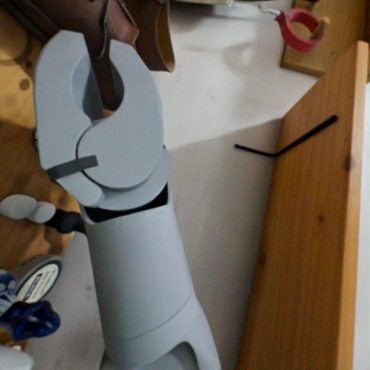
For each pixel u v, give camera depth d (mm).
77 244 299
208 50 411
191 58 404
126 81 97
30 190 186
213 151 350
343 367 129
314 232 187
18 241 190
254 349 233
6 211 159
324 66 390
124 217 86
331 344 136
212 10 443
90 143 80
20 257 198
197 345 85
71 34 99
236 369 265
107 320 81
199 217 317
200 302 285
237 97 383
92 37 140
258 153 346
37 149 177
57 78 81
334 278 150
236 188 333
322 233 176
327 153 203
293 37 344
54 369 257
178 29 423
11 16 131
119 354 77
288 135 317
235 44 419
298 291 186
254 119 371
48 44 89
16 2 119
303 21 377
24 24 133
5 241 176
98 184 85
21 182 174
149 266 85
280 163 317
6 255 181
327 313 147
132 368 75
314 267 174
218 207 323
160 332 80
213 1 371
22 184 176
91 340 267
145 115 95
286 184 274
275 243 257
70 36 98
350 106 188
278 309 209
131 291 80
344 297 140
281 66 404
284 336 187
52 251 246
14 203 161
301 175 241
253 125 367
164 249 92
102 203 87
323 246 171
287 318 190
